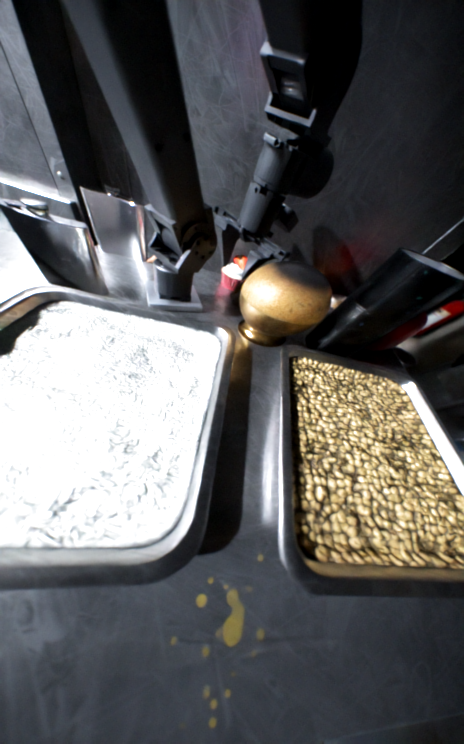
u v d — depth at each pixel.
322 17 0.154
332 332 0.321
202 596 0.142
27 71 0.240
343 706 0.128
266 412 0.258
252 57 0.243
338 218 0.383
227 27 0.228
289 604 0.152
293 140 0.246
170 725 0.109
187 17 0.225
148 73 0.132
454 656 0.159
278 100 0.219
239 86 0.262
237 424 0.236
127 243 0.381
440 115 0.269
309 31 0.157
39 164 0.317
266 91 0.264
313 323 0.278
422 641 0.159
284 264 0.247
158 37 0.124
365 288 0.265
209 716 0.113
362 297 0.269
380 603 0.167
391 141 0.293
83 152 0.337
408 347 1.780
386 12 0.214
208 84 0.263
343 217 0.381
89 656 0.115
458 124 0.274
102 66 0.133
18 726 0.098
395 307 0.249
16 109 0.268
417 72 0.243
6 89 0.254
